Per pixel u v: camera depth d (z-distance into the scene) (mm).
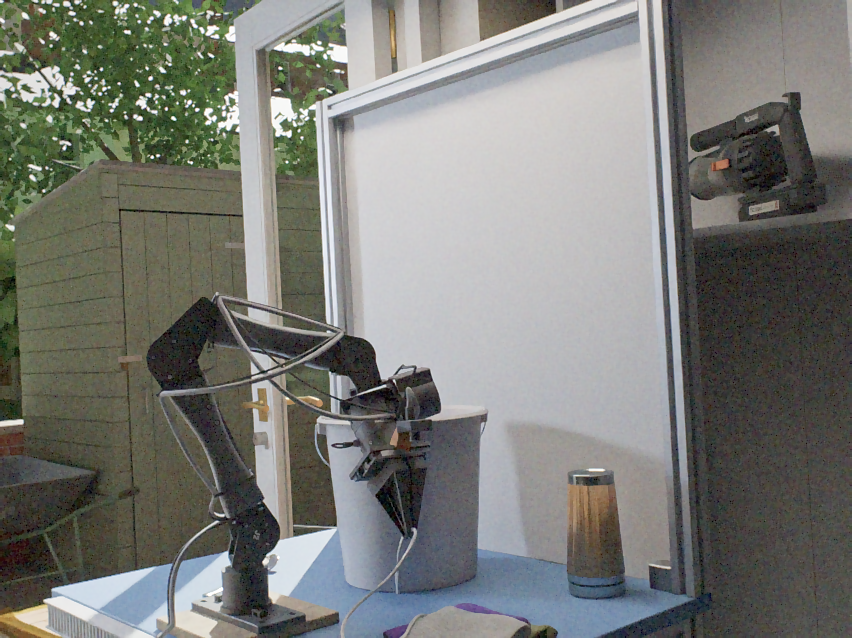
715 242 1869
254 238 2477
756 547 2049
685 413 1366
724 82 2073
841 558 1915
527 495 1650
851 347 1889
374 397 1380
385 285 1919
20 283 5448
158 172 4839
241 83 2507
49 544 4725
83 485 4645
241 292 5137
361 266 1975
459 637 1180
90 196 4735
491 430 1710
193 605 1378
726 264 2082
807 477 1962
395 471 1299
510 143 1655
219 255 5058
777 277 1997
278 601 1399
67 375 5001
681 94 1397
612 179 1497
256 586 1316
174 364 1288
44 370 5226
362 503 1482
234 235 5125
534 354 1628
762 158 1770
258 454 2499
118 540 4615
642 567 1476
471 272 1736
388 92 1833
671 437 1384
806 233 1771
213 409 1306
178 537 4825
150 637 1321
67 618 1481
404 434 1321
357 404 1318
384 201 1914
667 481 1390
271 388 2433
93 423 4783
